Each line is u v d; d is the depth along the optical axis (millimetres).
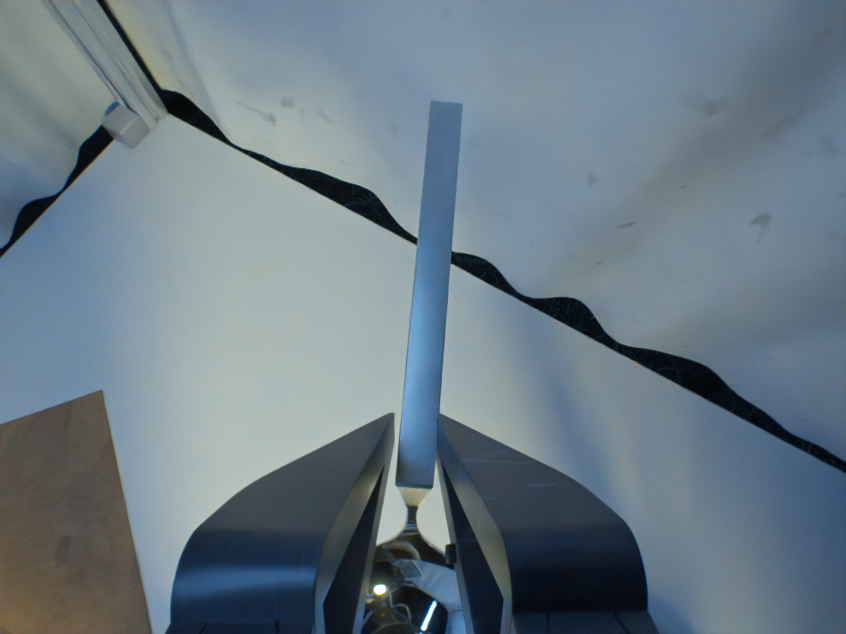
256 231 503
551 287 470
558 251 396
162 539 408
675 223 333
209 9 357
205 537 67
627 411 474
